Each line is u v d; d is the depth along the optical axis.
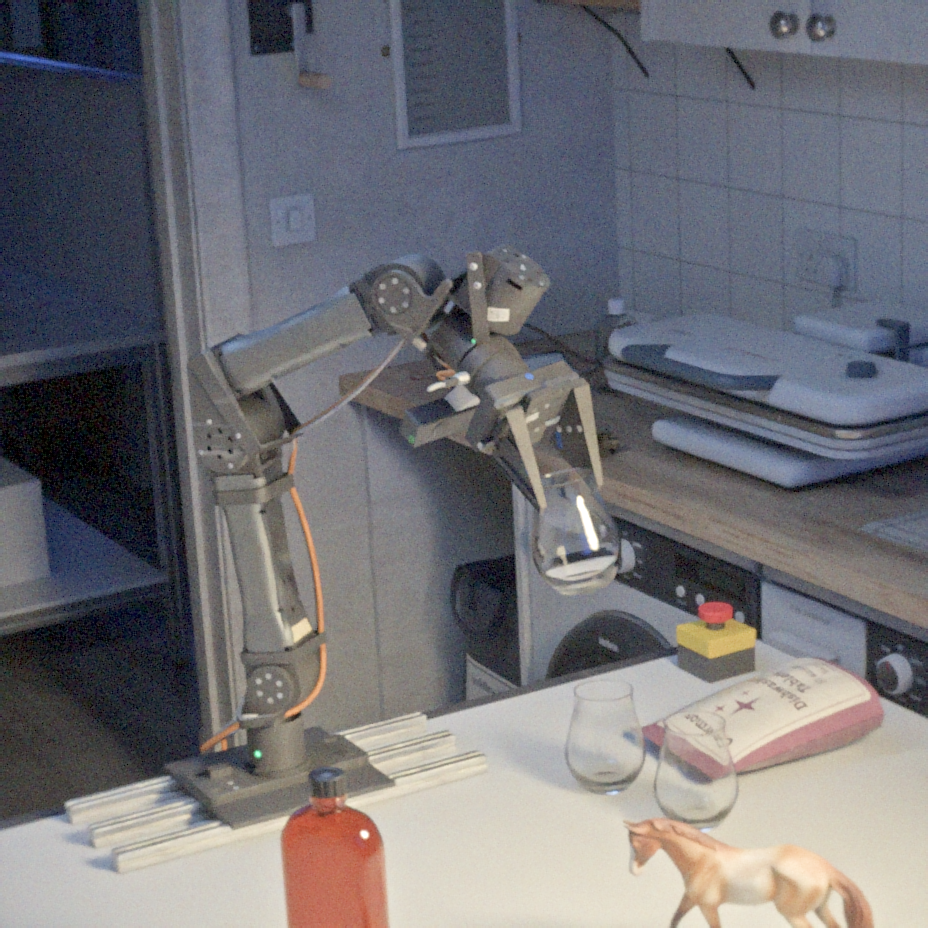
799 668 2.411
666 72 3.927
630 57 4.015
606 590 3.356
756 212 3.777
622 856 2.159
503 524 4.142
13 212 5.658
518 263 2.069
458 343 2.084
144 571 5.054
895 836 2.170
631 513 3.253
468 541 4.109
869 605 2.731
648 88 3.984
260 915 2.076
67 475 6.742
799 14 3.099
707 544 3.096
